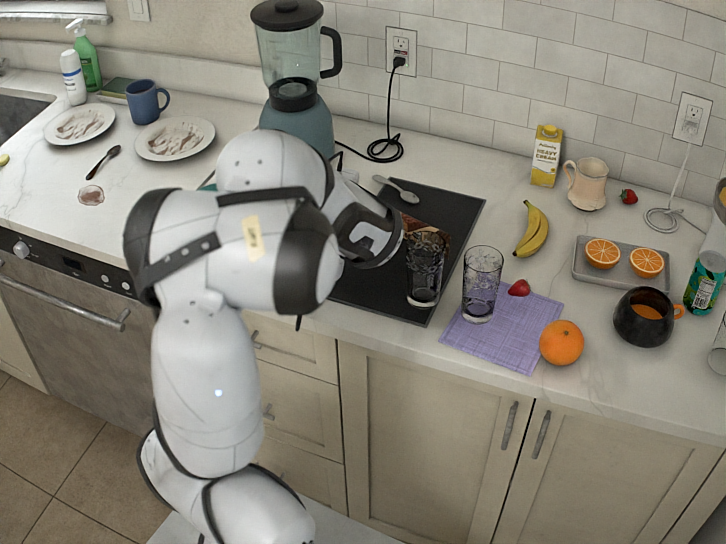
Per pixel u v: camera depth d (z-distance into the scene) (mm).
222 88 1835
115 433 2175
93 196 1560
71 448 2126
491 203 1506
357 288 1328
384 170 1597
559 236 1427
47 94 1949
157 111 1773
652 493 1287
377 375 1376
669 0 1241
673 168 1481
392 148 1660
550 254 1389
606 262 1313
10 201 1565
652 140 1462
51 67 2038
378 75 1649
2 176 1644
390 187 1546
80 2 1940
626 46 1349
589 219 1464
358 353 1342
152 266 678
